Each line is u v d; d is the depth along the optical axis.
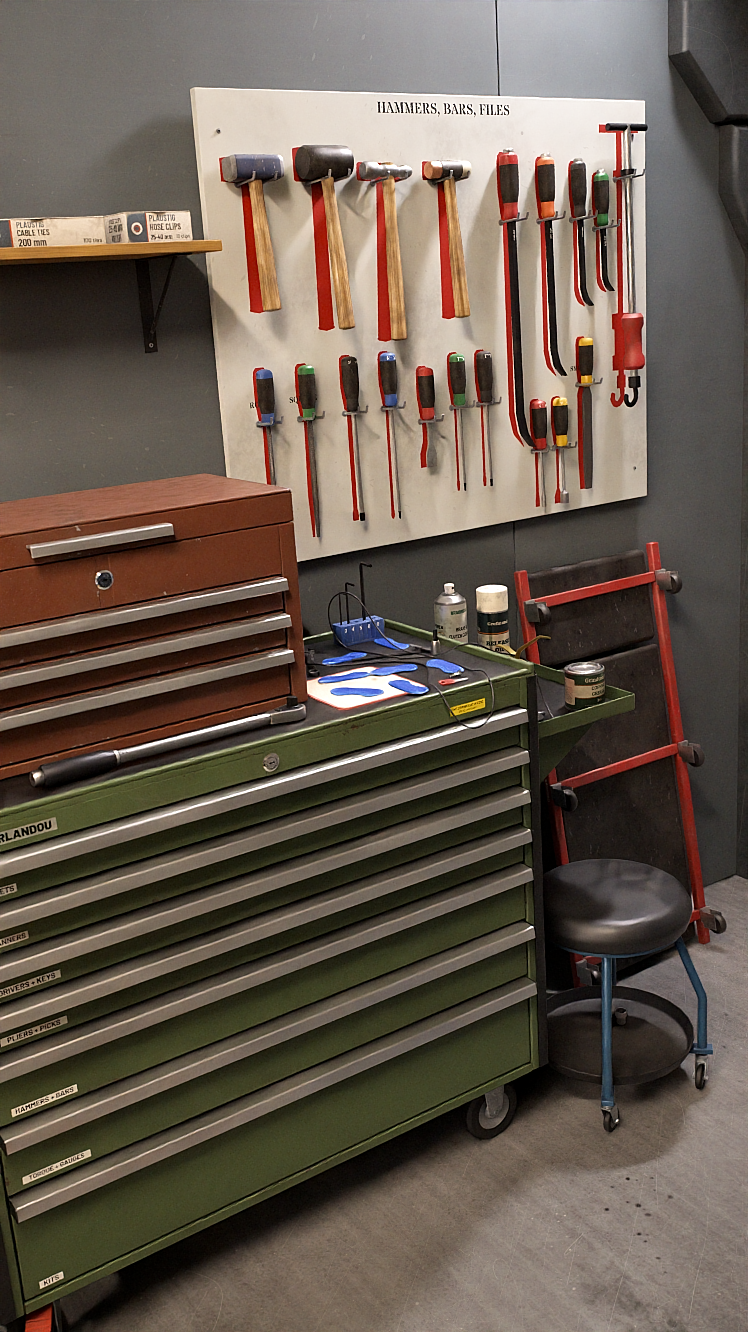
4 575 1.820
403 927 2.152
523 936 2.316
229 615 2.035
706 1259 2.162
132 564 1.924
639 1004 2.761
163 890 1.916
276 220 2.353
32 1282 1.922
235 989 1.988
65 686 1.905
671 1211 2.277
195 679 1.994
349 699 2.140
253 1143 2.102
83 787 1.818
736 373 3.141
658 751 3.062
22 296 2.156
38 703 1.888
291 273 2.391
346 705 2.109
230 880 1.984
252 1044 2.029
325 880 2.079
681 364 3.032
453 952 2.257
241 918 2.003
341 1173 2.432
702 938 3.161
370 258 2.477
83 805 1.814
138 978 1.888
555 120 2.656
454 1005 2.304
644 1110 2.557
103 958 1.882
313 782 1.993
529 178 2.648
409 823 2.152
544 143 2.652
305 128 2.349
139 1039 1.943
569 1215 2.284
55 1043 1.847
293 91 2.322
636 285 2.866
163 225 2.123
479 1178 2.394
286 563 2.072
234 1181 2.096
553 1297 2.103
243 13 2.273
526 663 2.240
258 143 2.304
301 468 2.483
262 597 2.061
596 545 2.994
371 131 2.425
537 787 2.293
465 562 2.789
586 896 2.516
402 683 2.197
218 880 1.966
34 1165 1.885
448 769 2.173
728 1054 2.721
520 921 2.351
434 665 2.300
